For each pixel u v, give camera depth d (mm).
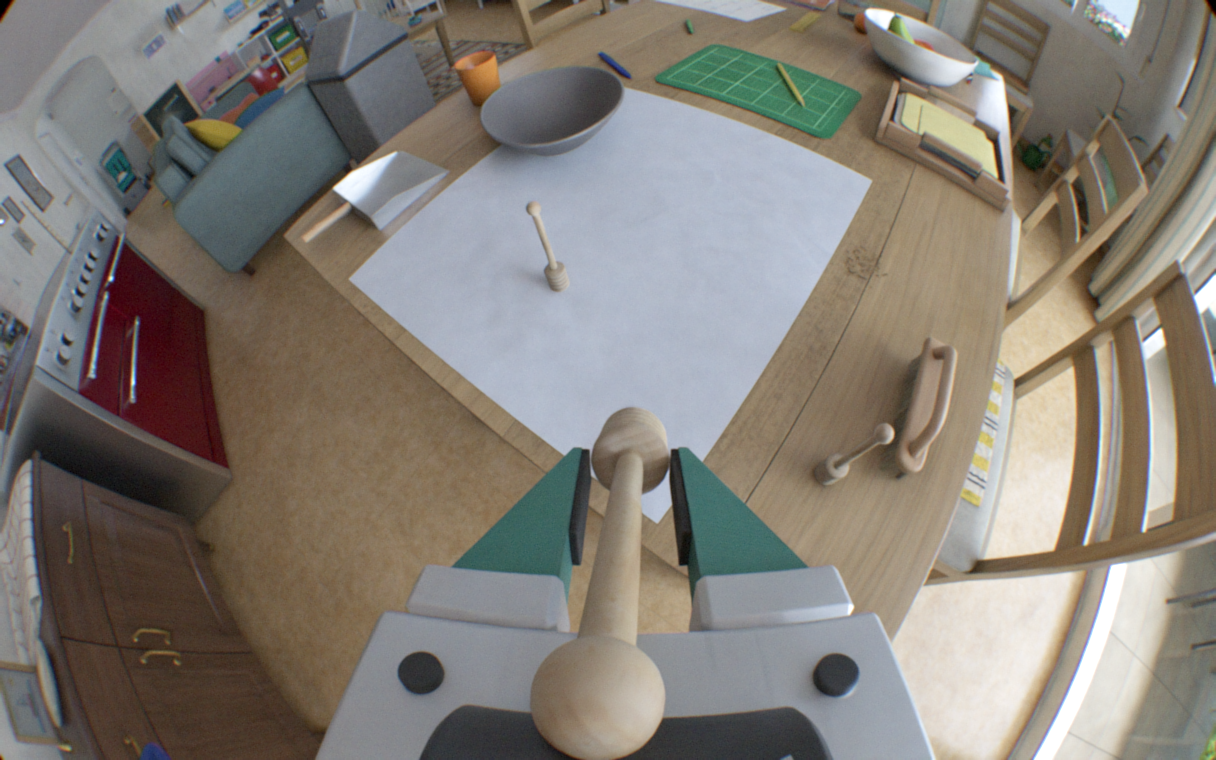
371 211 521
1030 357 1080
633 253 433
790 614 61
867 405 342
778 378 362
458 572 71
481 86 573
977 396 330
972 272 388
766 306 392
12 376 896
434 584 68
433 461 1165
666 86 581
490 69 554
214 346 1507
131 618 490
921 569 278
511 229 468
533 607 65
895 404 339
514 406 376
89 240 762
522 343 402
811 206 442
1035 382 571
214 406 1342
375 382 1298
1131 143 849
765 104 537
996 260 392
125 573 565
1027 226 778
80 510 512
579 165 505
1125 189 324
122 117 2408
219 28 2169
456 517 1093
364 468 1177
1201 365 158
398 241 487
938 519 292
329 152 1619
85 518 518
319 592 1025
